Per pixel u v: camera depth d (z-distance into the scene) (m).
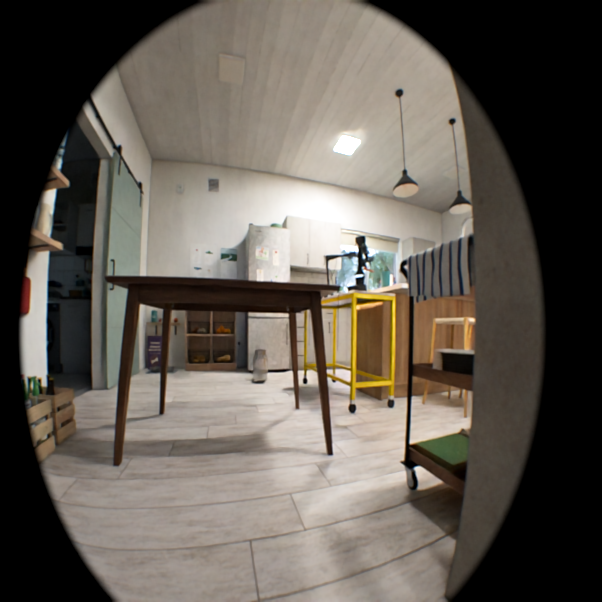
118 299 2.734
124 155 2.763
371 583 0.606
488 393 0.472
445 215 5.397
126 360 1.154
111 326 2.556
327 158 3.983
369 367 2.595
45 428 1.056
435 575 0.593
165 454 1.284
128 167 2.846
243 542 0.756
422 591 0.554
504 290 0.437
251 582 0.618
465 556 0.481
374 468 1.198
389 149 3.640
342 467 1.216
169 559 0.663
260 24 1.975
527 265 0.380
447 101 2.569
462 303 2.673
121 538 0.703
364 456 1.322
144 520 0.803
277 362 3.830
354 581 0.618
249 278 3.697
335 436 1.582
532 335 0.374
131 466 1.132
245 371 3.905
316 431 1.659
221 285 1.235
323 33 2.048
